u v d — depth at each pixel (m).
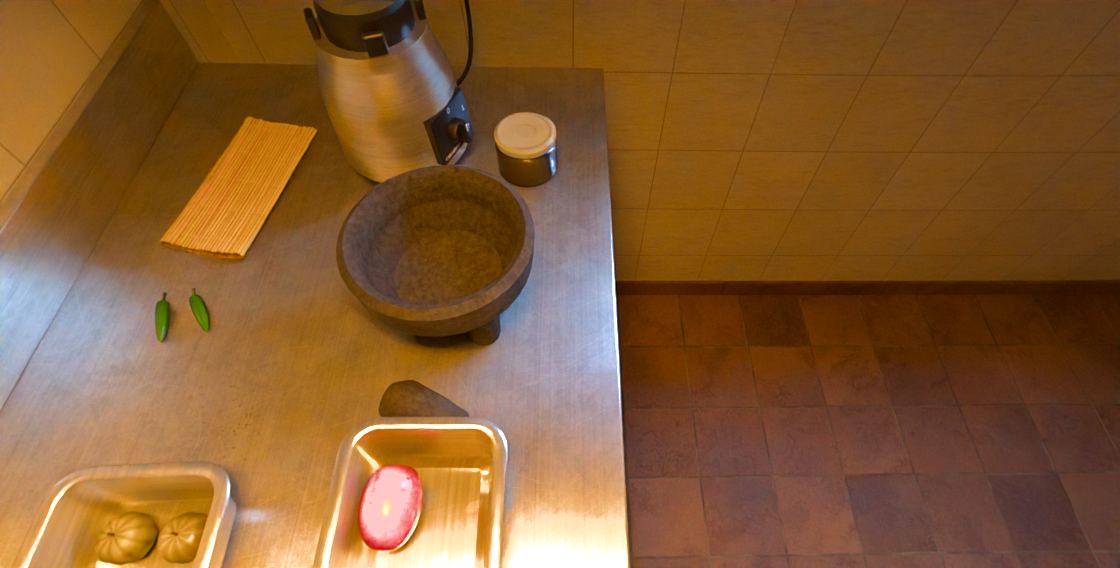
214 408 0.598
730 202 1.407
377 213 0.601
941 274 1.707
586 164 0.804
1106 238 1.565
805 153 1.267
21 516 0.536
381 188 0.597
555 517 0.548
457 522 0.542
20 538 0.526
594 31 1.004
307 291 0.679
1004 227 1.513
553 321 0.665
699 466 1.481
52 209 0.649
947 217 1.471
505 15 0.976
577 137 0.833
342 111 0.668
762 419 1.555
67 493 0.490
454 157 0.768
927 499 1.448
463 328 0.548
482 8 0.964
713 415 1.557
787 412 1.566
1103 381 1.640
